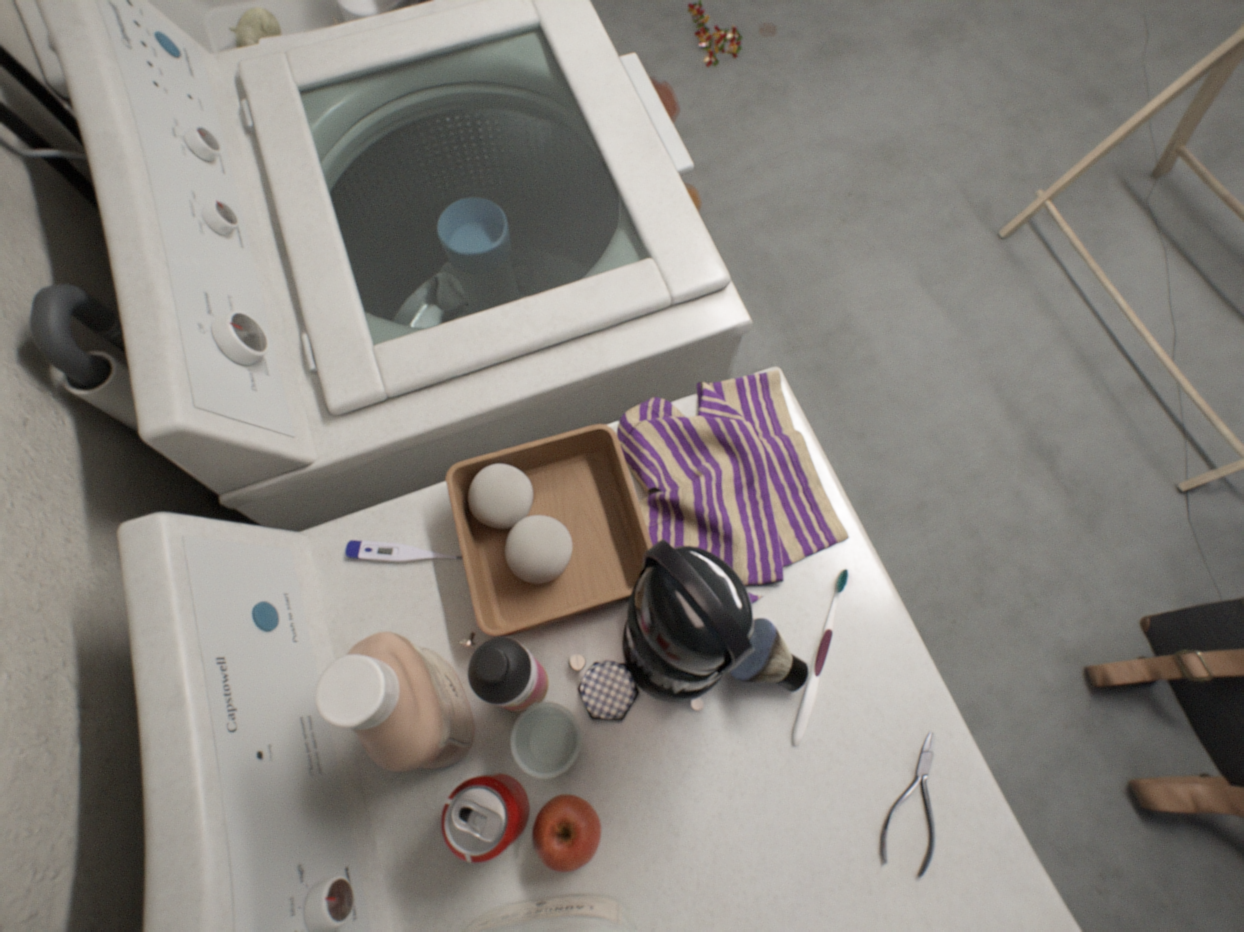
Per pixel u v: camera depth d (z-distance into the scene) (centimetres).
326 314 92.3
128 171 82.7
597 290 93.7
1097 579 174.7
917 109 228.2
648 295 93.4
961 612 171.8
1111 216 213.2
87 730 72.1
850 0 245.5
